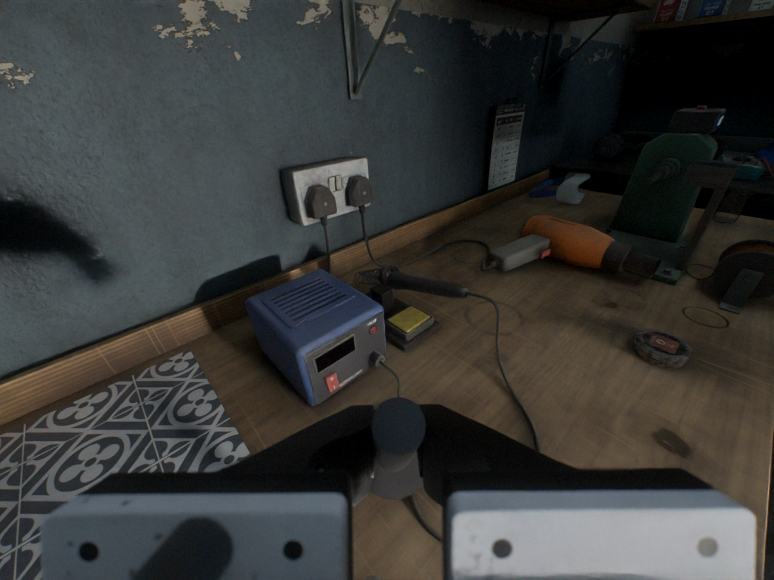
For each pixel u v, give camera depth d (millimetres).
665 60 1320
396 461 102
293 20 439
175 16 358
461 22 643
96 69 332
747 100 1207
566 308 521
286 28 437
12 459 331
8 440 350
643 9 791
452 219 837
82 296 393
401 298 562
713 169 505
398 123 628
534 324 489
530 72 874
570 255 610
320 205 496
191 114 400
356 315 366
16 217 332
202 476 53
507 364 421
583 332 470
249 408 376
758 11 964
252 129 454
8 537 272
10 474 318
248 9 400
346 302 390
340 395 388
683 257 576
